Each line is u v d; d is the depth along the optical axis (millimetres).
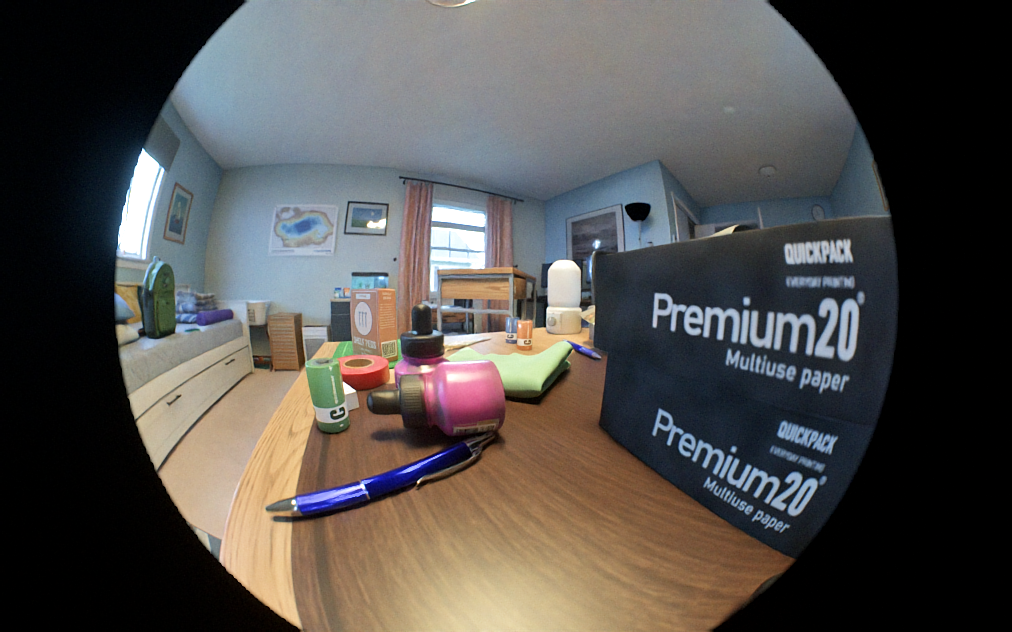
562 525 67
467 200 3205
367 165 2427
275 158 1617
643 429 108
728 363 63
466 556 51
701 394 76
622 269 128
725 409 62
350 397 154
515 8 658
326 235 2227
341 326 2094
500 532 65
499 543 59
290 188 1910
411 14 616
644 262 111
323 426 114
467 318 1951
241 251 1593
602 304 148
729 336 64
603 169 2680
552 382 230
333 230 2270
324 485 70
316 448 96
